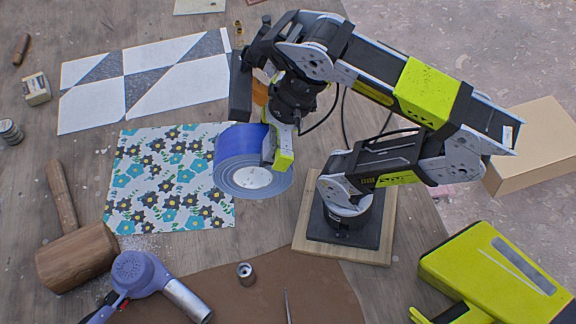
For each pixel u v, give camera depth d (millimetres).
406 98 591
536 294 778
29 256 991
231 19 1356
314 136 1107
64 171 1105
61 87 1256
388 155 757
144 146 1127
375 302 886
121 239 997
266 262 944
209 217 1010
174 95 1209
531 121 1894
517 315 770
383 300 887
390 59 619
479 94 616
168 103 1196
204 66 1258
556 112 1909
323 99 1167
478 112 607
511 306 777
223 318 889
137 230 1005
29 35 1369
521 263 803
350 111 1140
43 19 1423
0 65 1325
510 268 803
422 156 695
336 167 844
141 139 1139
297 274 926
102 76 1267
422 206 988
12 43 1373
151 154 1113
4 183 1099
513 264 805
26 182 1096
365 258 919
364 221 928
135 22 1381
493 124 602
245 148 784
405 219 974
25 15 1441
